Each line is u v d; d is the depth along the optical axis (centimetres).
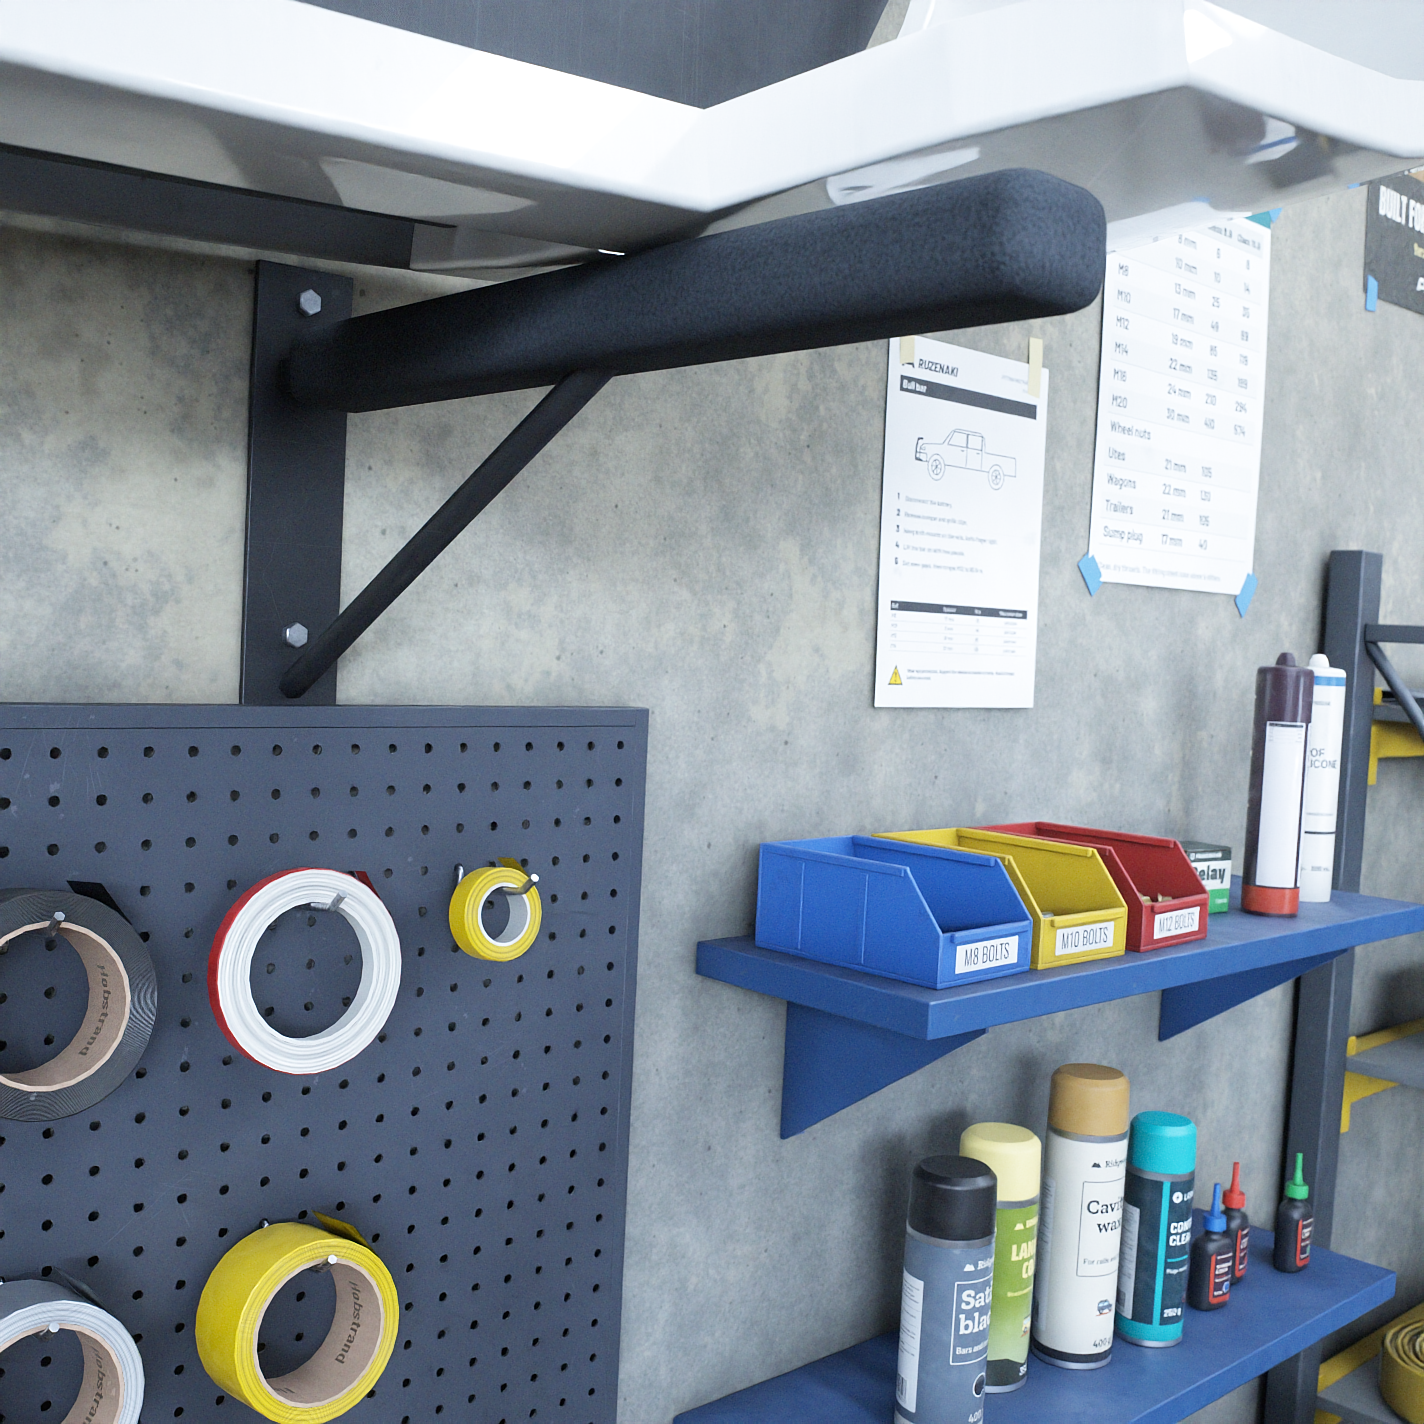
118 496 83.7
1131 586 149.0
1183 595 155.4
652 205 59.0
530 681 102.8
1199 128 55.9
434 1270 98.5
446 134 52.4
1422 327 187.9
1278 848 136.1
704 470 111.7
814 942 109.2
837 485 120.9
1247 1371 130.5
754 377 114.3
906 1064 112.3
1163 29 51.5
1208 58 52.1
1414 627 167.2
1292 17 90.1
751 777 117.0
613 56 93.8
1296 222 165.6
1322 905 144.6
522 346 69.5
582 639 105.5
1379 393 181.2
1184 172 61.3
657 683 110.2
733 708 115.3
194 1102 86.8
